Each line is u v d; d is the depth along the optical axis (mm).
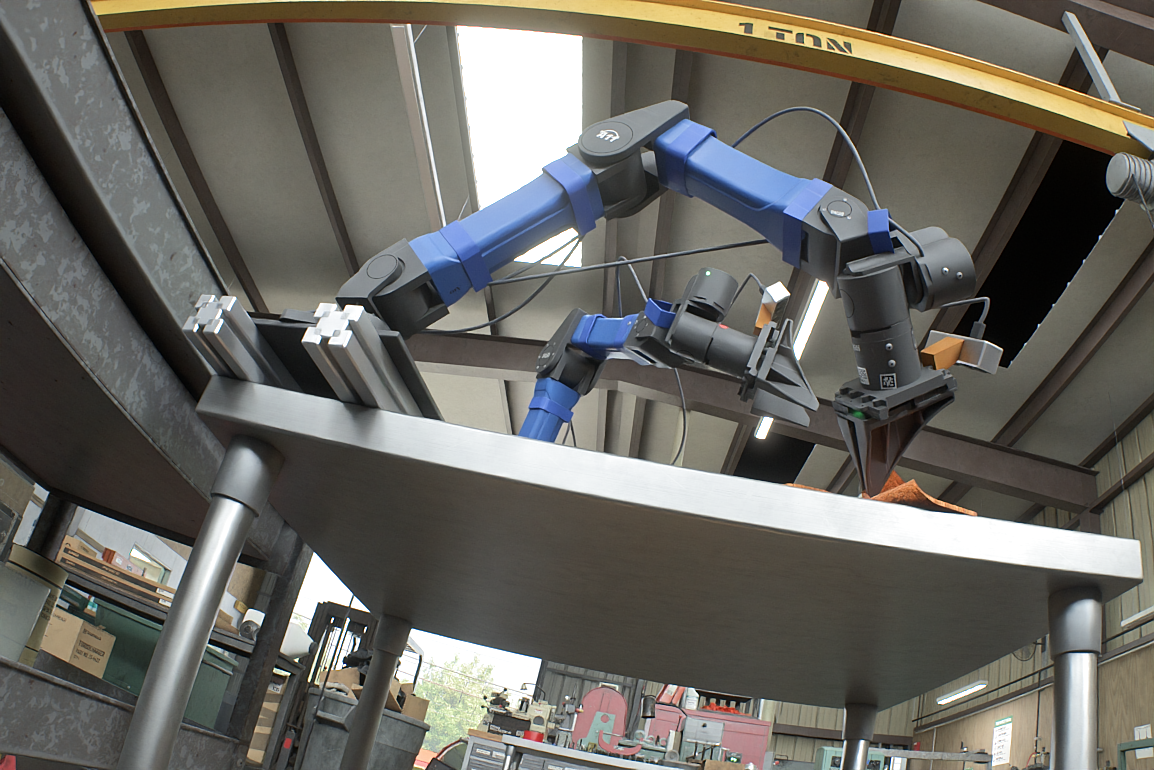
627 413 9461
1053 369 6358
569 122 5768
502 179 6390
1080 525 6935
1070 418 6857
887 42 2811
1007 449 7297
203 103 5890
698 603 742
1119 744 2785
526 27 3027
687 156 744
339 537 823
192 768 721
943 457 7329
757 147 5541
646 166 810
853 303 620
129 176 518
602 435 9625
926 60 2784
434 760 7328
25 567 838
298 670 3380
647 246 6854
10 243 431
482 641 1143
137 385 620
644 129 752
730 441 9294
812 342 7261
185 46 5342
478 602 926
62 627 3107
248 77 5624
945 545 543
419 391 661
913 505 566
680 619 804
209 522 587
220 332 578
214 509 593
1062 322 5863
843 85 4826
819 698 1058
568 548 677
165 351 678
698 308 986
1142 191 2392
